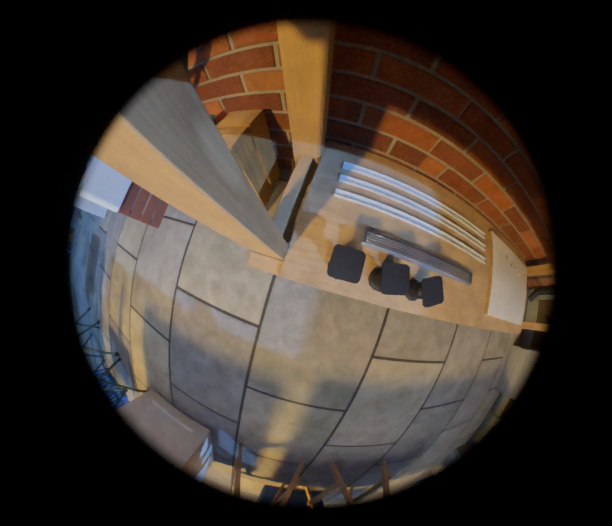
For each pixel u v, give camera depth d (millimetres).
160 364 501
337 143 390
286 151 504
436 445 395
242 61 143
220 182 82
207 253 578
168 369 500
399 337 536
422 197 359
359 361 526
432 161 324
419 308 331
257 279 566
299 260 346
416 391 495
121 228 606
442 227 358
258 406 493
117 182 250
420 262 335
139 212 440
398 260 346
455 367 503
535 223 175
